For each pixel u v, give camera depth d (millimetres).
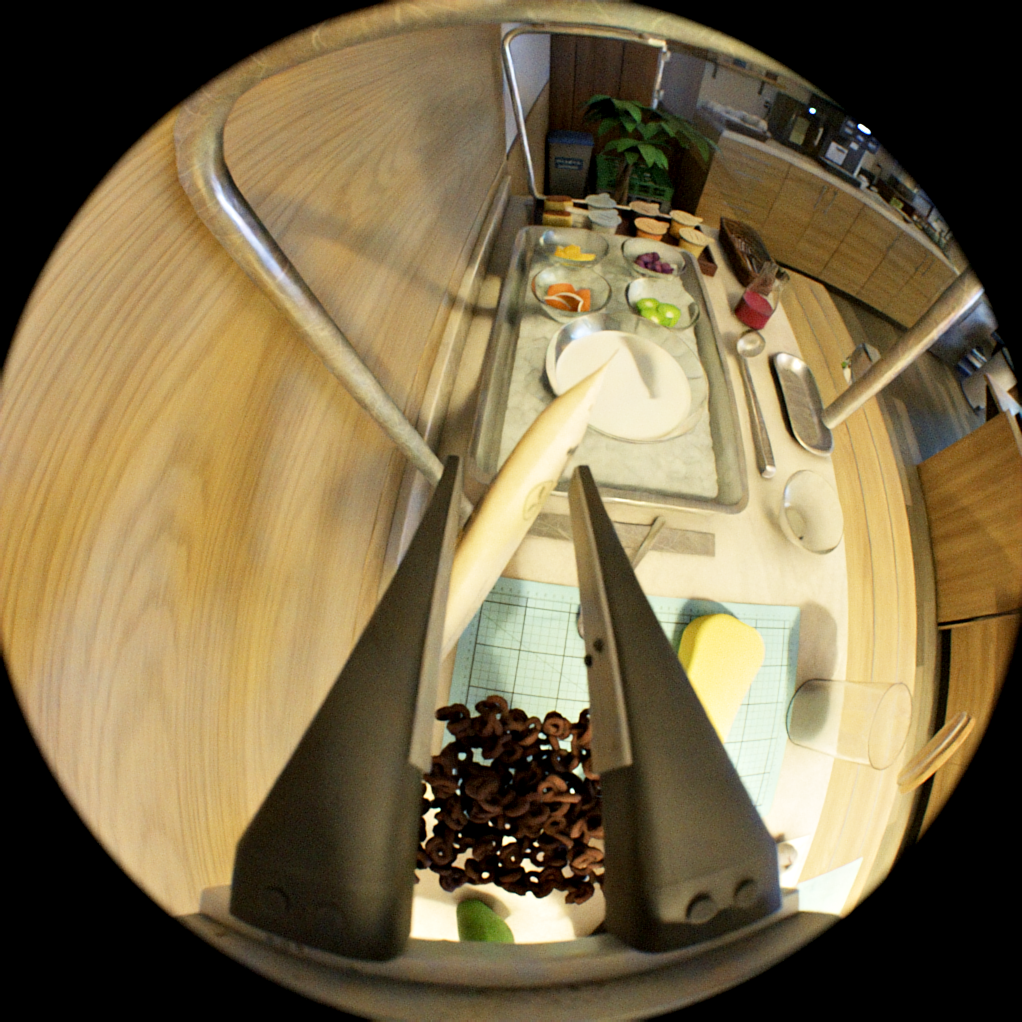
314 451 227
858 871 251
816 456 460
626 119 623
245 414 155
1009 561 612
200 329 111
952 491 1047
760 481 450
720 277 591
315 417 221
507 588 417
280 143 103
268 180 111
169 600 114
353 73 114
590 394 88
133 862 51
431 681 60
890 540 457
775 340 535
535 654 393
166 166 55
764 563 414
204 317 111
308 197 145
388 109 171
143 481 98
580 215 608
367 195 202
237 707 154
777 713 349
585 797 140
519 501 92
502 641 399
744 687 325
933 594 1107
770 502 440
